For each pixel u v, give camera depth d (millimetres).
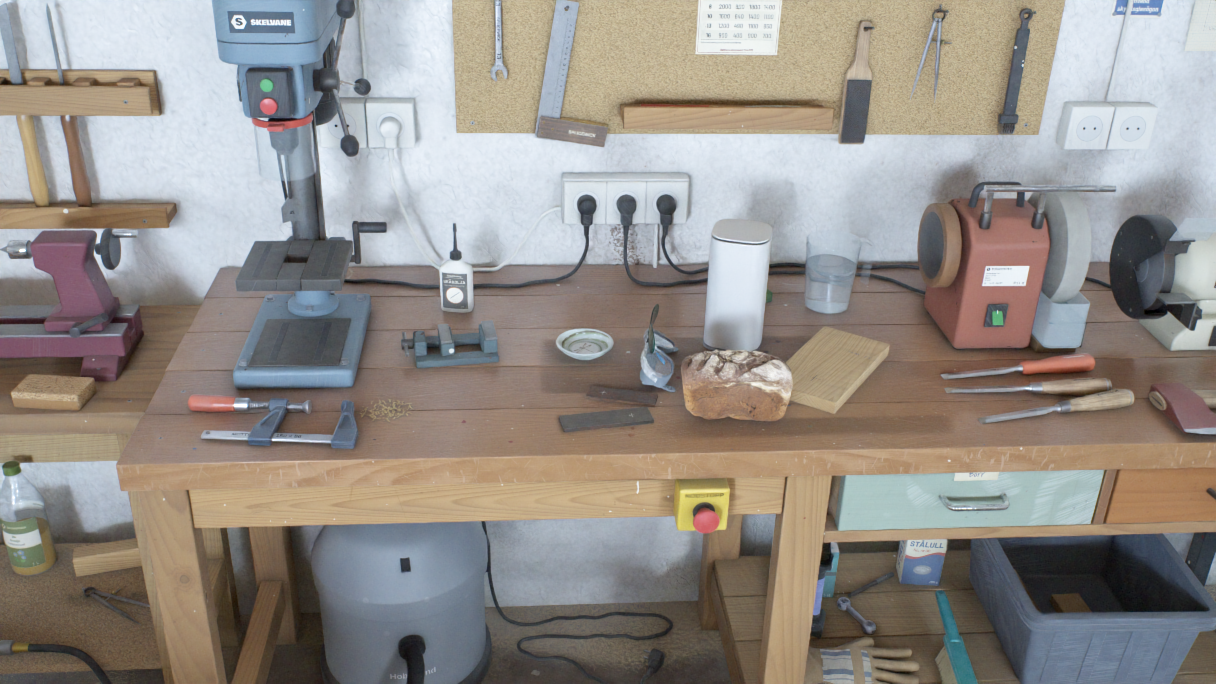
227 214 2220
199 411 1787
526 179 2236
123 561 2373
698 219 2303
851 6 2115
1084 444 1775
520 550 2638
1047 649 2181
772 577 1912
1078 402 1850
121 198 2189
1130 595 2423
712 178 2266
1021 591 2183
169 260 2253
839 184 2293
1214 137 2311
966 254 1963
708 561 2563
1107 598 2478
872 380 1935
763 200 2295
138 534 2018
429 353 1973
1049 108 2255
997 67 2190
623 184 2202
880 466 1761
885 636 2365
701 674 2531
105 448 2338
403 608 2200
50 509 2489
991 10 2139
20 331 1969
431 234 2272
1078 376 1967
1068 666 2209
